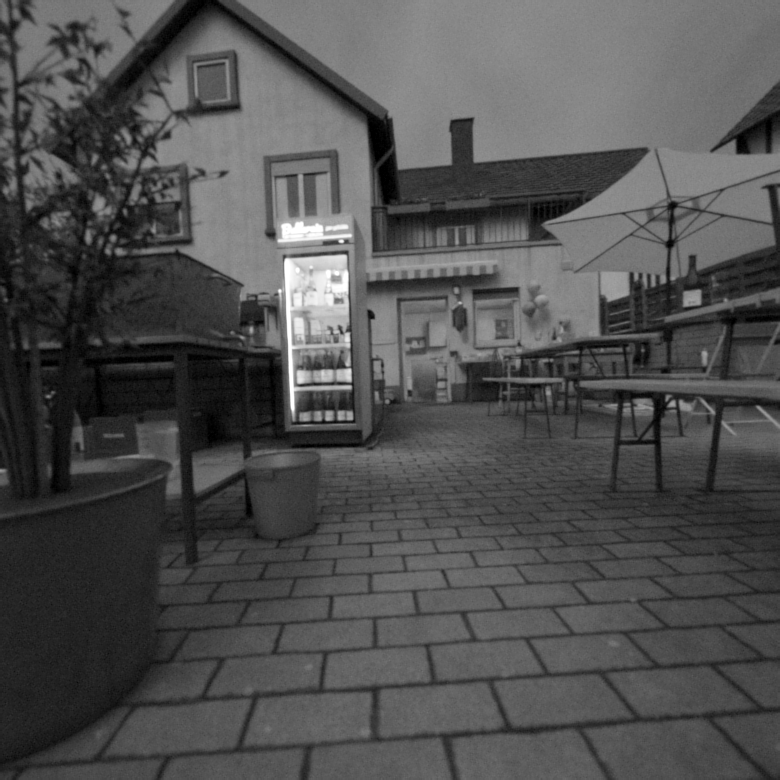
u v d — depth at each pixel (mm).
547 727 561
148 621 684
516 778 490
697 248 5219
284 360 2914
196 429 3046
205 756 534
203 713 604
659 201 4665
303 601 900
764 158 3580
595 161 14055
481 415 4817
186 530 1104
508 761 512
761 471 1852
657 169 3979
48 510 517
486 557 1084
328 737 556
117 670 620
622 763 504
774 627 753
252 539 1266
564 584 931
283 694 639
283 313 2901
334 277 2863
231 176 7666
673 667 667
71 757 540
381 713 592
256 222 7653
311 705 612
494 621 803
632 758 510
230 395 3649
